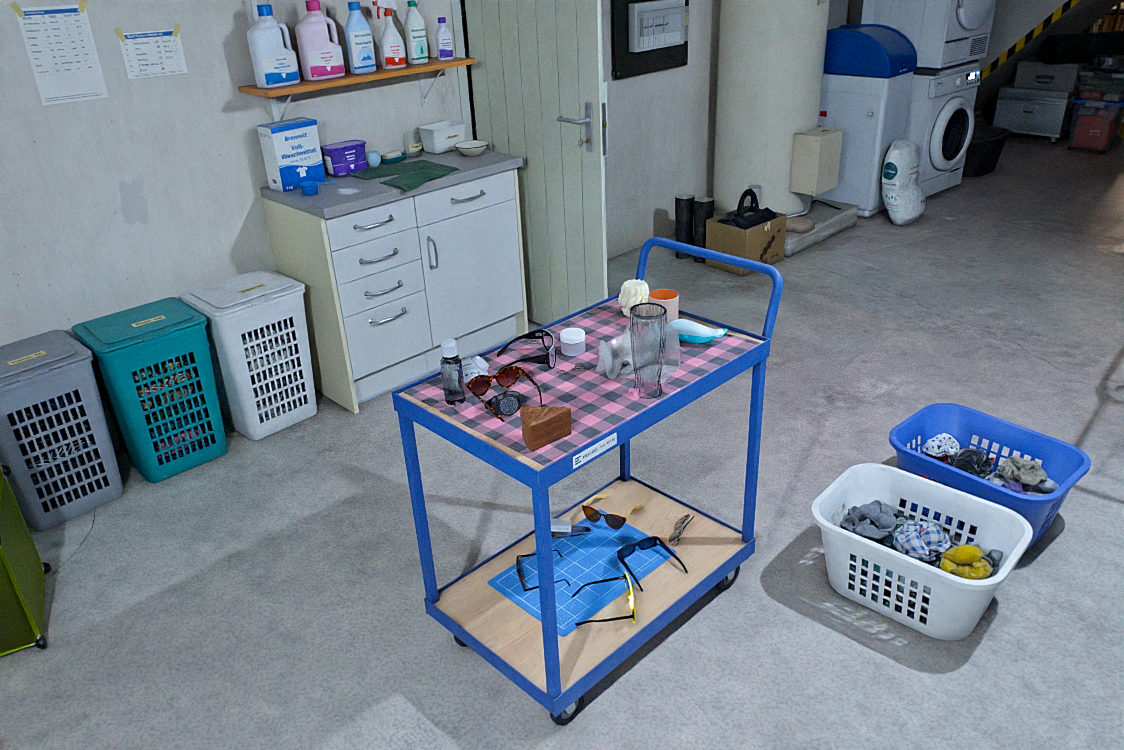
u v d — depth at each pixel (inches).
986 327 158.12
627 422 71.32
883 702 83.58
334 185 134.42
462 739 81.92
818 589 98.12
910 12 212.90
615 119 187.74
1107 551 101.70
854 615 94.20
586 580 90.89
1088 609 93.43
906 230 209.04
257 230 137.38
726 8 190.73
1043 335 154.09
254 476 124.43
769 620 94.10
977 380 140.34
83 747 83.07
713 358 81.62
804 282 181.86
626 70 182.94
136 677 90.81
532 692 78.84
